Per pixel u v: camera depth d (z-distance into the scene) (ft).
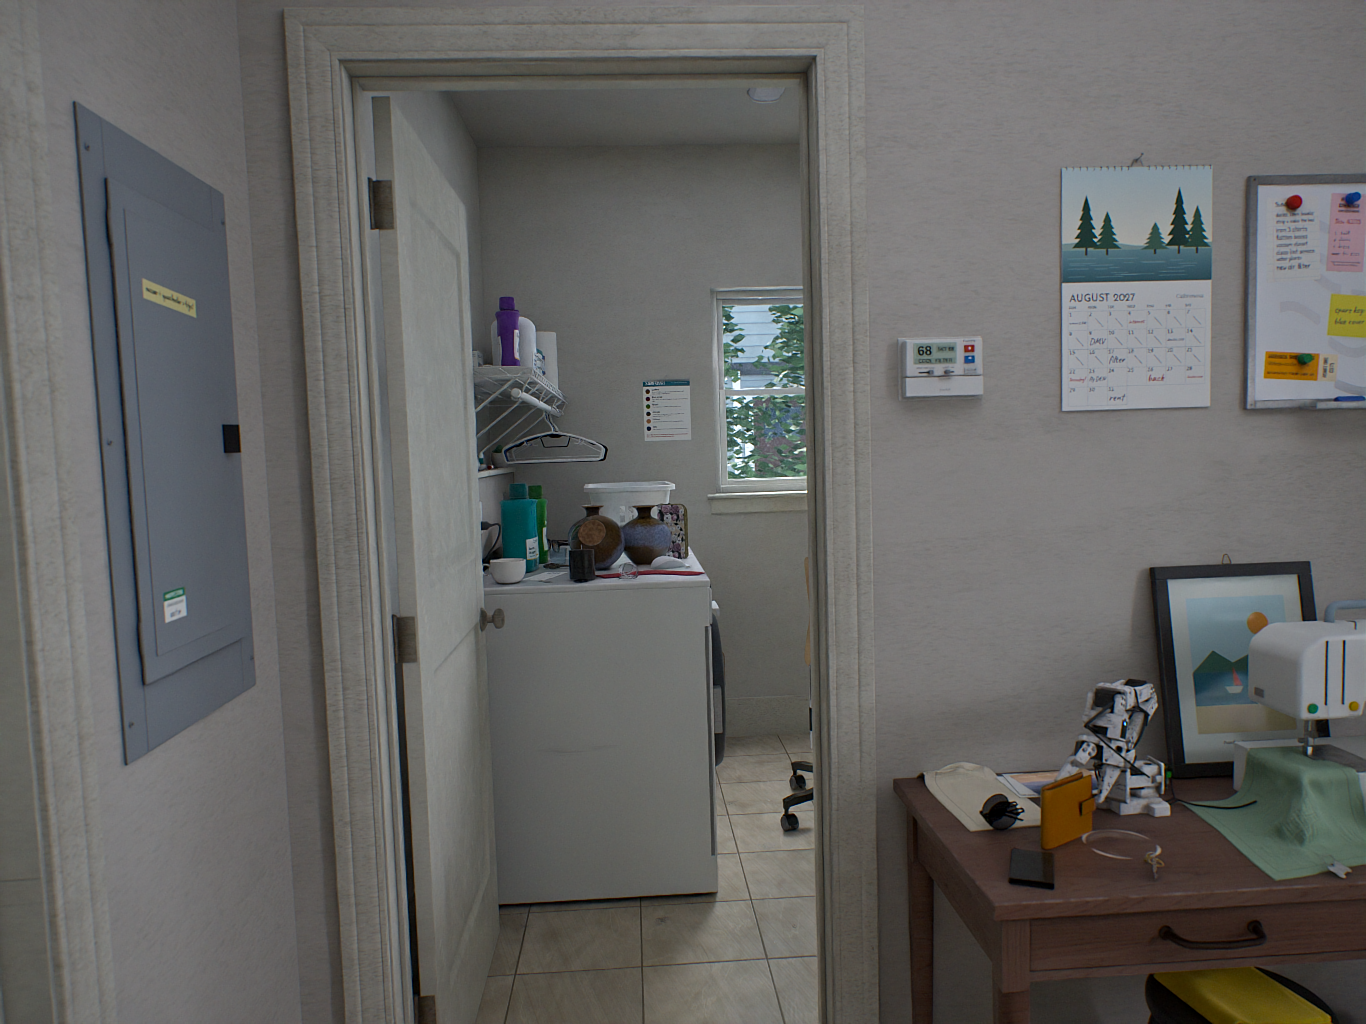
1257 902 4.231
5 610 3.211
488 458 14.010
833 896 5.797
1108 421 5.708
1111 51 5.546
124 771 3.834
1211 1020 4.832
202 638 4.489
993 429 5.670
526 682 9.208
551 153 13.981
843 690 5.692
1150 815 5.073
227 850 4.756
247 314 5.249
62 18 3.589
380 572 5.680
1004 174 5.562
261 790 5.208
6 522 3.190
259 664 5.243
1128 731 5.037
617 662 9.247
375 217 5.784
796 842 10.756
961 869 4.566
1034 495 5.715
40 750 3.270
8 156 3.183
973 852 4.686
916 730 5.780
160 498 4.128
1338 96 5.645
